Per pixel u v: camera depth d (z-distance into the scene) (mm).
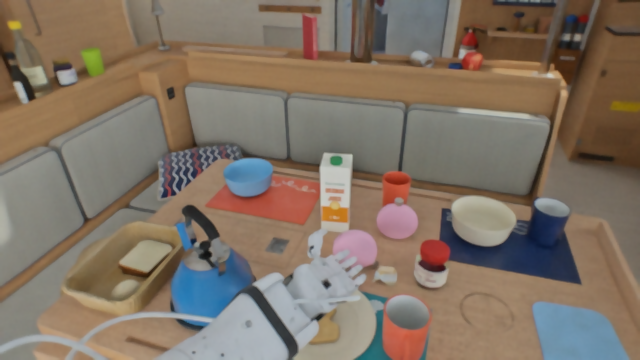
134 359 720
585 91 2688
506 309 799
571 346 721
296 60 1774
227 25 3660
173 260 881
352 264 805
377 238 993
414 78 1660
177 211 1108
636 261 1960
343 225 1002
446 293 838
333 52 1886
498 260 913
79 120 1564
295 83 1845
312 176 1257
